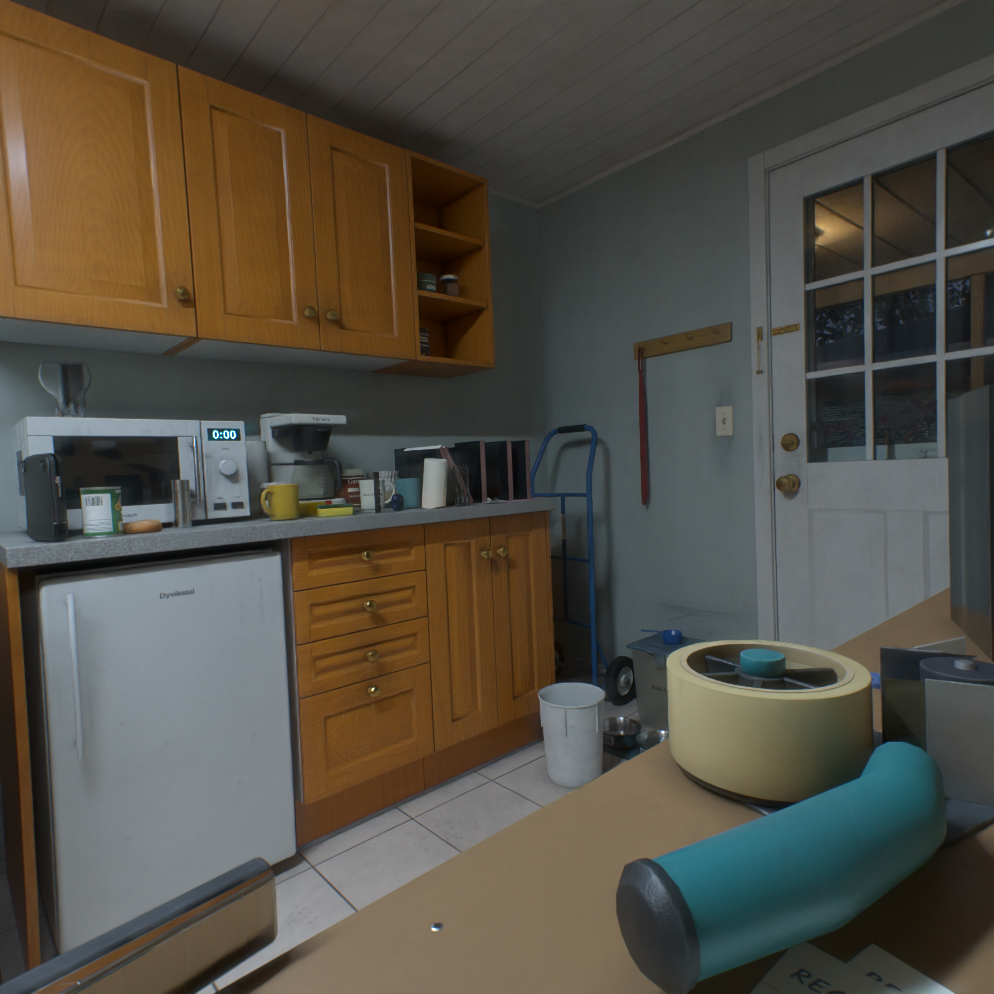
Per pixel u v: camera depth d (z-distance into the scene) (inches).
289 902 61.01
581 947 8.54
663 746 14.36
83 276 62.38
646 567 107.60
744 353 92.55
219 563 60.41
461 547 80.73
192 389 80.61
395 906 9.49
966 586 21.98
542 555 90.19
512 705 86.42
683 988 6.94
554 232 118.57
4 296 58.41
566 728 79.11
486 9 69.96
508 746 89.42
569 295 116.74
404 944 8.73
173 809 57.98
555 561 123.49
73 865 53.09
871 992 7.63
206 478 65.70
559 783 80.50
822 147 83.29
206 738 59.76
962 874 9.77
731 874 7.46
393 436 100.24
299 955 8.64
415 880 10.06
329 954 8.62
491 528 83.77
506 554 83.92
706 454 98.00
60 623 52.28
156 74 66.64
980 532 20.15
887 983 7.82
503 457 87.59
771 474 90.64
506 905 9.40
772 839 7.94
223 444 66.80
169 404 78.87
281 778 64.55
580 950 8.49
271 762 63.86
